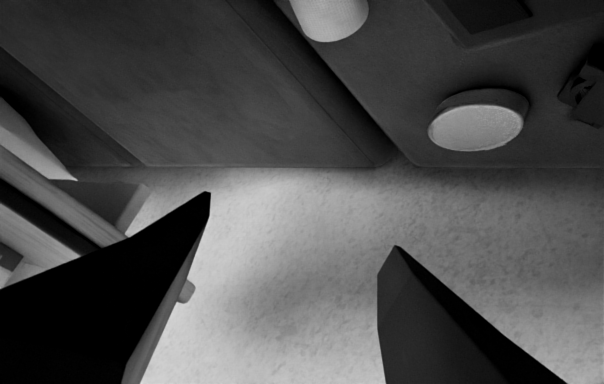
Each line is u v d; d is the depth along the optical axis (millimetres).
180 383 785
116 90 763
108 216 538
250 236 877
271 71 583
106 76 743
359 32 485
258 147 726
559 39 407
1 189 432
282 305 763
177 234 121
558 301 567
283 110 631
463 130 497
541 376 116
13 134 905
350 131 622
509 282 606
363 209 780
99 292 92
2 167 432
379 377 627
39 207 450
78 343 79
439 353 130
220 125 721
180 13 566
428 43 462
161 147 853
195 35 585
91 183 596
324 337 697
